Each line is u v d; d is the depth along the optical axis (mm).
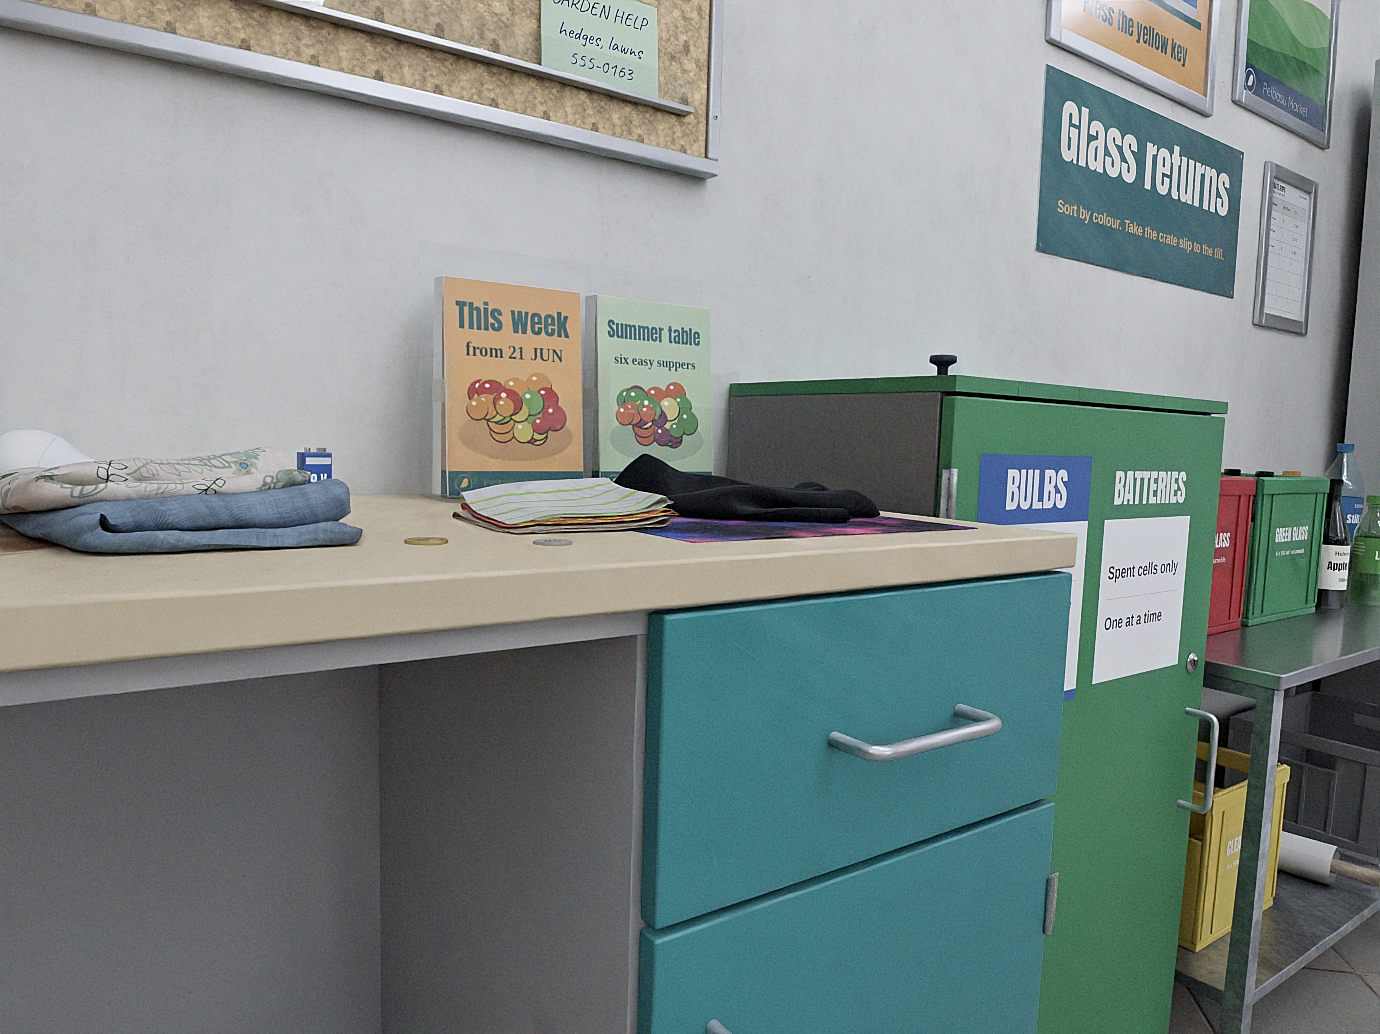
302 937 929
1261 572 1550
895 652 640
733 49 1148
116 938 832
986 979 742
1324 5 2060
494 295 914
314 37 855
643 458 860
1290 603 1630
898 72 1314
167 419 832
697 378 1057
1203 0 1760
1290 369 2124
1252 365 2013
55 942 804
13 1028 791
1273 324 2028
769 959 599
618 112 1044
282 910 915
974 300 1454
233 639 396
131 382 813
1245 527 1500
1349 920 1523
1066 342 1605
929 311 1397
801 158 1226
